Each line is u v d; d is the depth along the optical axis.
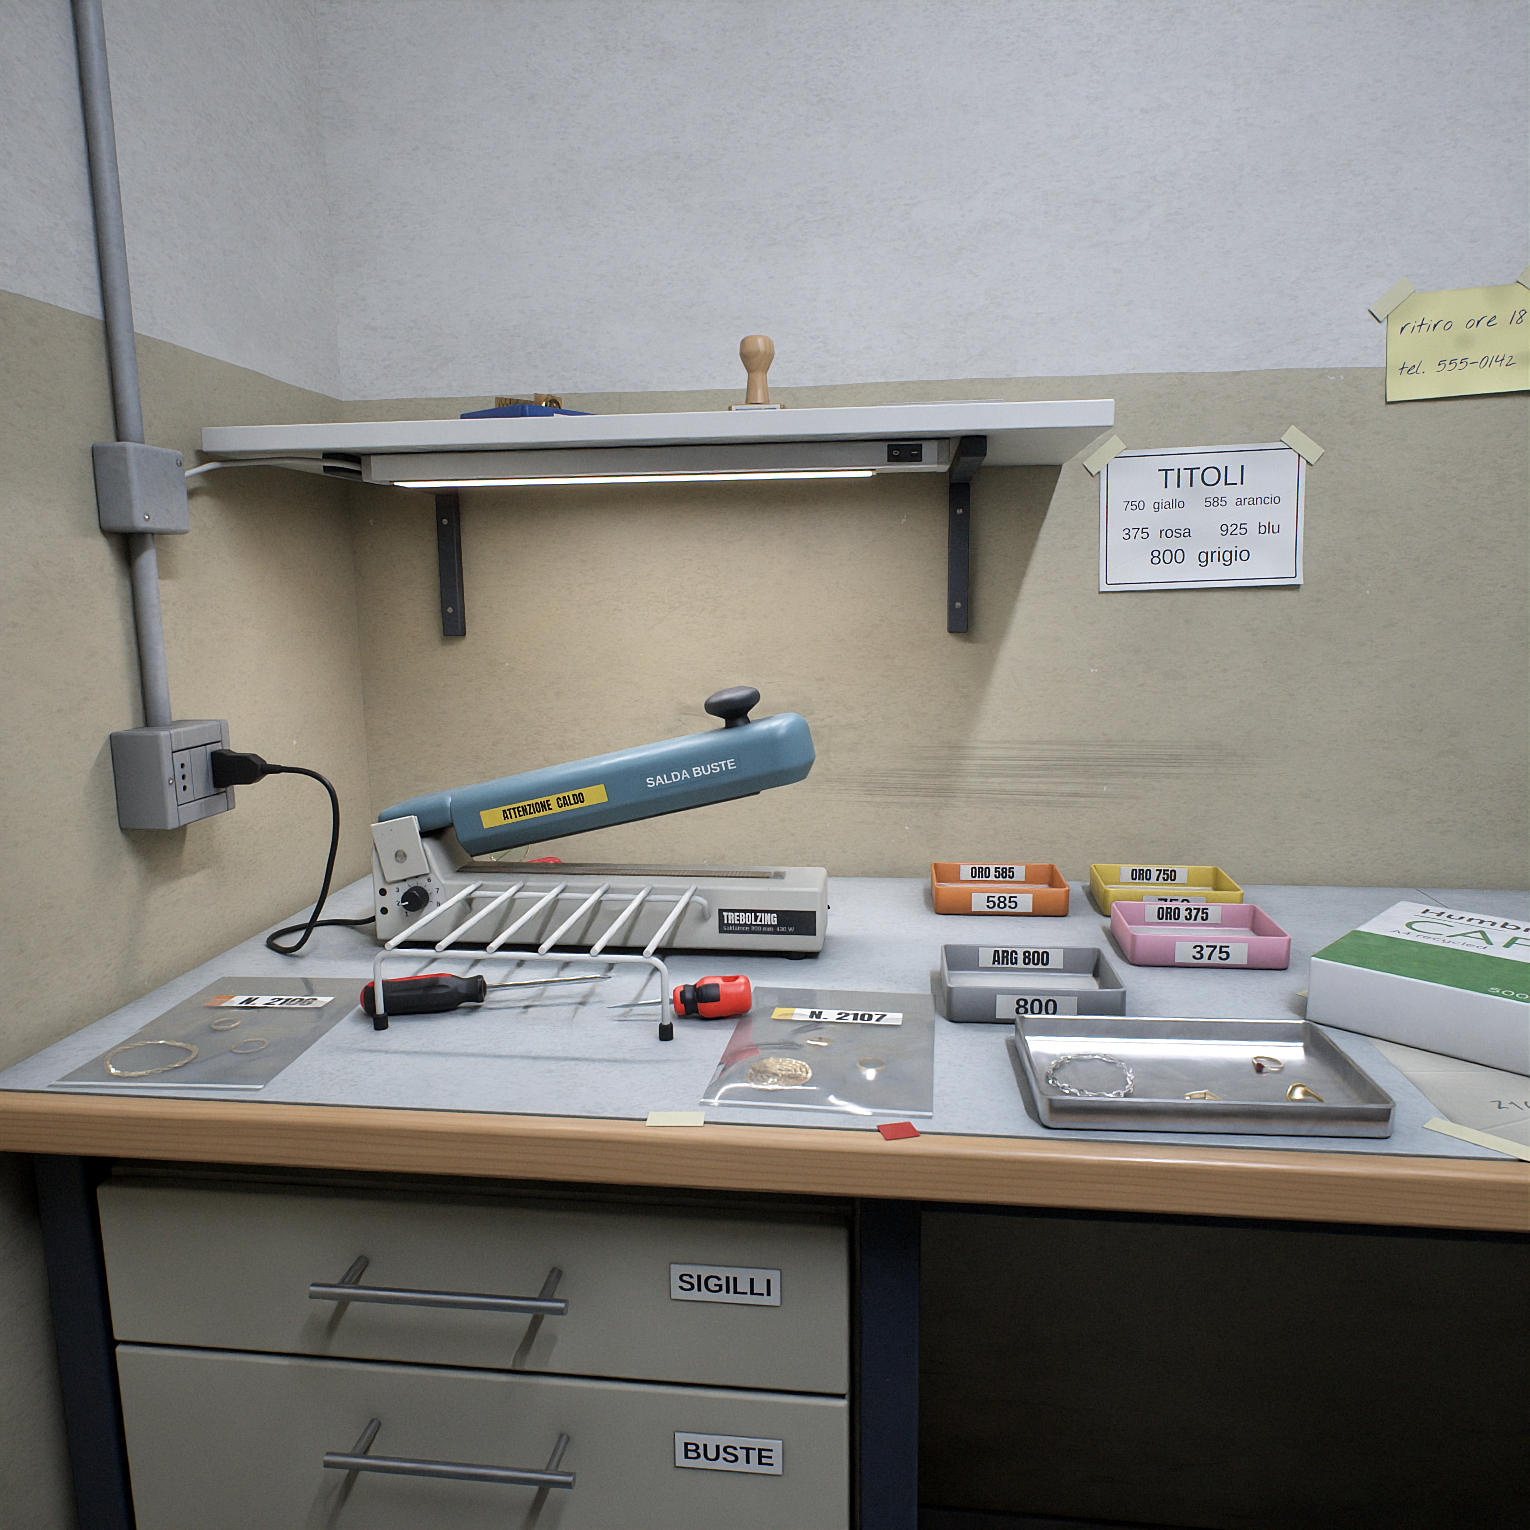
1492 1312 1.303
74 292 0.876
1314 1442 1.356
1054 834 1.275
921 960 1.005
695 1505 0.786
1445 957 0.840
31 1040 0.839
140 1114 0.732
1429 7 1.100
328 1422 0.812
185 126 1.009
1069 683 1.246
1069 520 1.218
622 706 1.311
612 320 1.242
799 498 1.249
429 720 1.343
